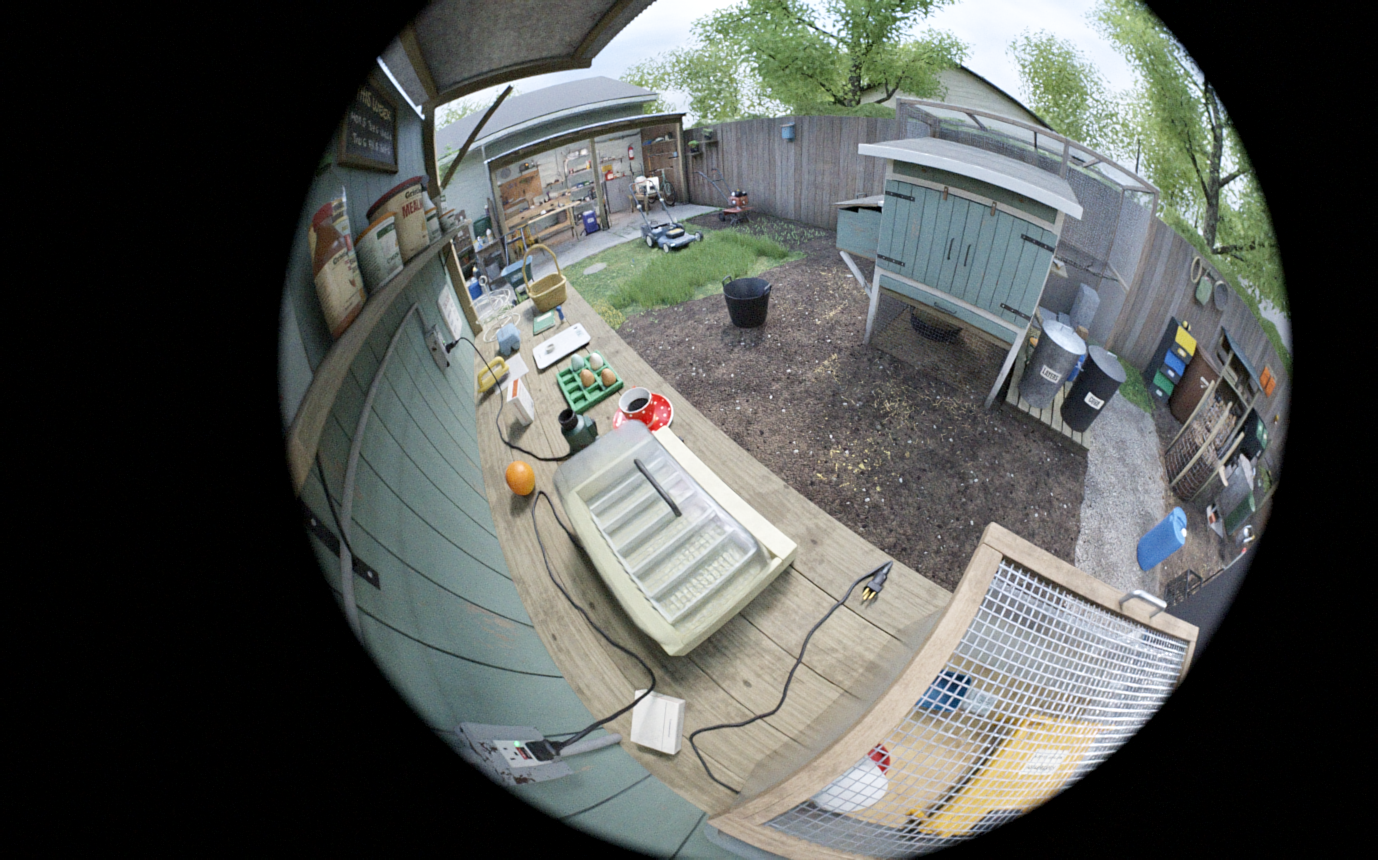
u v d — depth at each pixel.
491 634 0.178
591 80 6.328
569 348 0.930
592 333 1.027
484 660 0.117
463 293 0.935
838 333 2.525
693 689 0.291
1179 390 1.427
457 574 0.205
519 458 0.603
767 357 2.294
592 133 4.157
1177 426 1.377
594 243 4.823
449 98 0.357
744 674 0.323
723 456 0.661
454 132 3.133
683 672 0.314
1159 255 1.428
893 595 0.425
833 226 4.622
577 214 6.278
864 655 0.344
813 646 0.364
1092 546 0.969
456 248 4.112
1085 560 0.924
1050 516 1.208
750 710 0.270
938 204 1.493
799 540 0.519
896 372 2.168
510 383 0.673
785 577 0.464
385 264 0.161
